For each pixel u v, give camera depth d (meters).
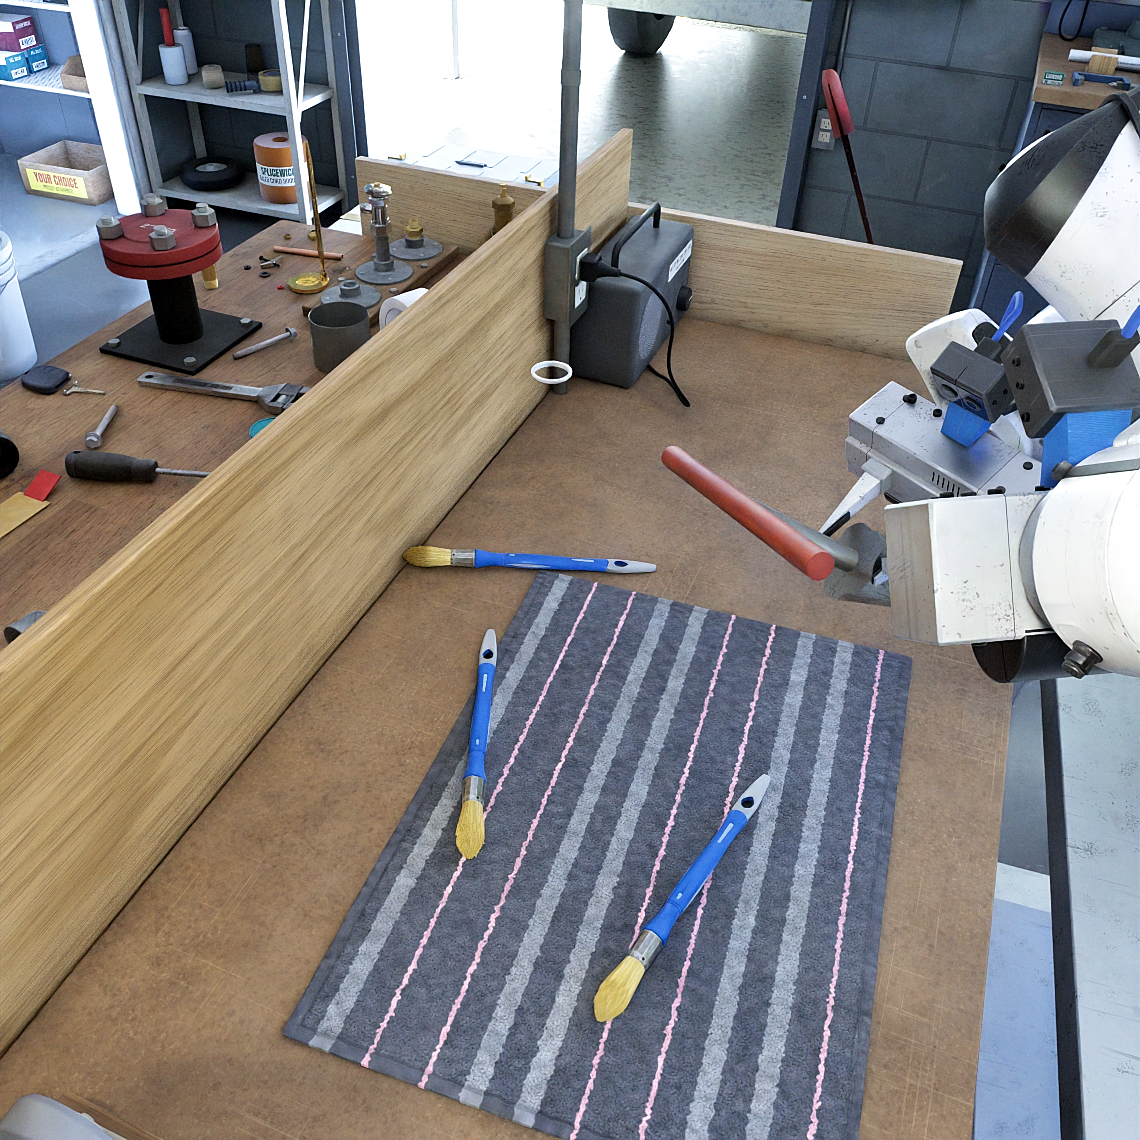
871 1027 0.744
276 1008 0.743
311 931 0.791
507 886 0.822
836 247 1.486
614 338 1.392
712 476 0.677
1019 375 0.417
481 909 0.805
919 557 0.414
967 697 1.001
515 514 1.208
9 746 0.645
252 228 3.998
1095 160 0.624
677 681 1.001
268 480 0.840
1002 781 0.922
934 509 0.401
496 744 0.934
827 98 1.508
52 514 1.135
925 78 3.052
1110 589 0.333
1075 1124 0.767
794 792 0.902
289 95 3.526
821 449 1.334
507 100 5.414
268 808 0.878
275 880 0.824
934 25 2.961
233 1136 0.675
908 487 0.705
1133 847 0.938
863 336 1.550
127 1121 0.639
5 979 0.697
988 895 0.831
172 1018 0.735
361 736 0.942
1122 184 0.623
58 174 4.107
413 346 1.017
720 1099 0.698
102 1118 0.639
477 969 0.767
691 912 0.808
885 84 3.103
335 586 0.998
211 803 0.880
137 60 3.748
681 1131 0.682
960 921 0.812
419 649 1.031
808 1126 0.686
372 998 0.747
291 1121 0.683
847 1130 0.684
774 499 1.246
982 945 0.797
